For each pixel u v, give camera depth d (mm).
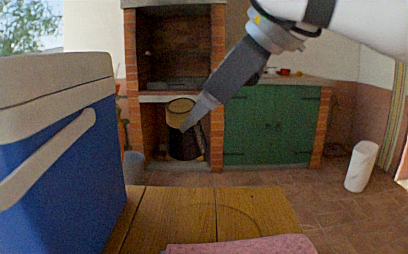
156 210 468
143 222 428
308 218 1371
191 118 339
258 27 224
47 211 212
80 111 297
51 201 220
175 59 2284
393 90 1662
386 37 116
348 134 2563
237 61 242
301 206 1508
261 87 1807
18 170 159
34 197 197
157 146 2522
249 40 233
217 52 1728
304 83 1751
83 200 297
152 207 478
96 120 349
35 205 198
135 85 1821
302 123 1892
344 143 2602
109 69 394
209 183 1875
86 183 310
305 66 2331
